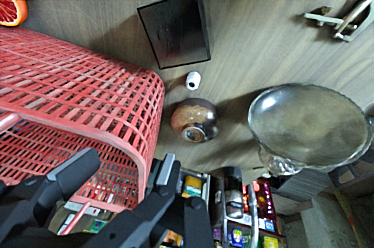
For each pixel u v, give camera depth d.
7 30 0.259
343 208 2.087
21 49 0.229
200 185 1.514
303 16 0.209
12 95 0.154
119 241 0.054
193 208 0.074
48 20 0.275
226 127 0.392
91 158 0.121
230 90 0.316
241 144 0.429
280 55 0.256
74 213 1.269
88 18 0.262
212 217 1.534
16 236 0.060
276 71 0.275
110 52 0.299
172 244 1.306
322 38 0.231
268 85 0.296
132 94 0.364
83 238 0.061
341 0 0.200
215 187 1.716
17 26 0.283
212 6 0.225
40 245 0.057
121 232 0.057
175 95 0.347
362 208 2.251
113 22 0.261
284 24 0.226
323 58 0.249
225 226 0.969
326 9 0.200
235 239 1.269
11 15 0.243
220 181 1.638
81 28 0.276
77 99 0.177
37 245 0.057
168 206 0.078
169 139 0.464
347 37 0.219
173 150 0.502
